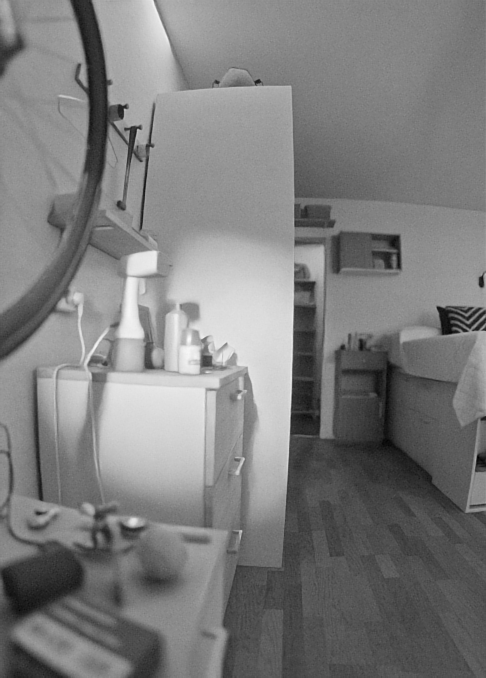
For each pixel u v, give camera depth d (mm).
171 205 1480
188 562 472
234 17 1487
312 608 1101
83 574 369
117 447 811
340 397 3462
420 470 2627
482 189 3128
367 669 804
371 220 3822
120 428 811
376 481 2448
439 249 3728
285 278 1421
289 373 1411
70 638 251
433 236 3738
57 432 830
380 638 916
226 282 1446
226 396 955
